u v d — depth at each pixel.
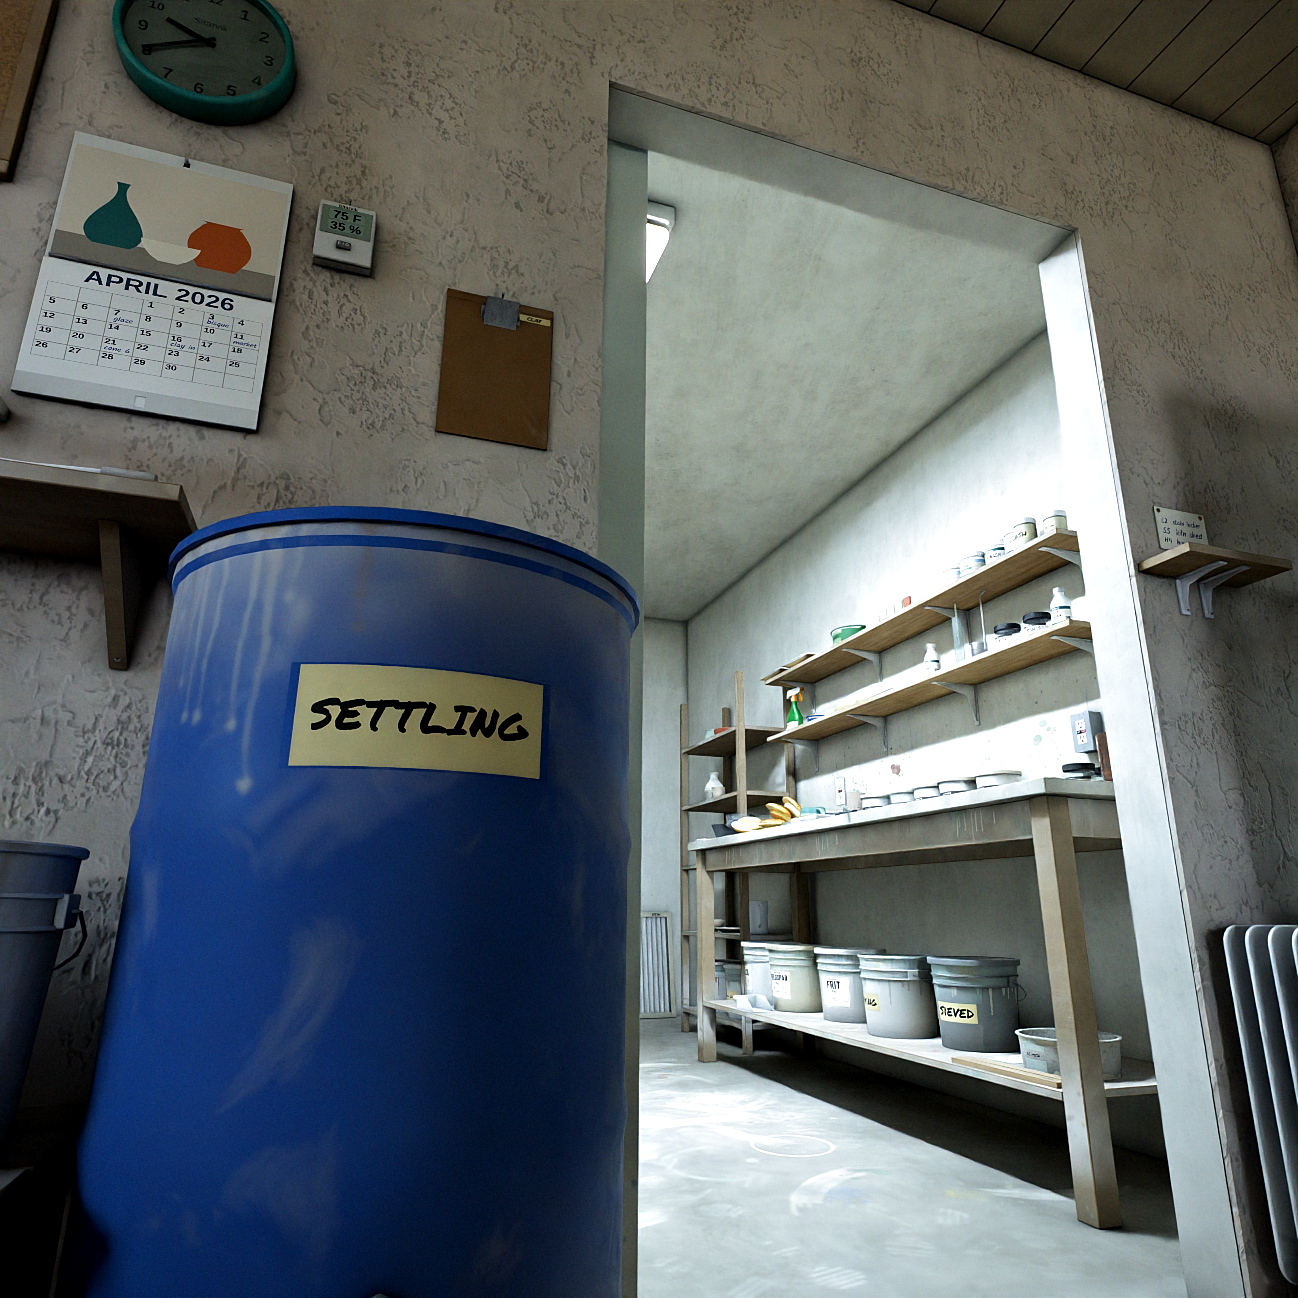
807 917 3.953
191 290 1.191
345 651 0.685
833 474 3.941
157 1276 0.575
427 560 0.717
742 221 2.498
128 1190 0.600
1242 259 2.062
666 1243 1.657
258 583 0.713
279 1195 0.575
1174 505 1.750
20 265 1.138
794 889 3.995
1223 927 1.500
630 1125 1.224
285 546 0.716
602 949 0.754
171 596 1.090
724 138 1.676
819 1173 2.106
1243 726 1.647
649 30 1.626
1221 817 1.567
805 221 2.496
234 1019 0.612
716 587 5.329
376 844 0.647
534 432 1.315
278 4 1.375
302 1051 0.603
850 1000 2.999
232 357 1.184
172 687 0.740
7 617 1.025
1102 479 1.758
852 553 3.997
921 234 2.541
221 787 0.669
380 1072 0.607
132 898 0.700
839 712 3.565
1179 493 1.765
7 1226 0.673
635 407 1.548
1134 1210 1.858
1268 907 1.546
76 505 0.914
